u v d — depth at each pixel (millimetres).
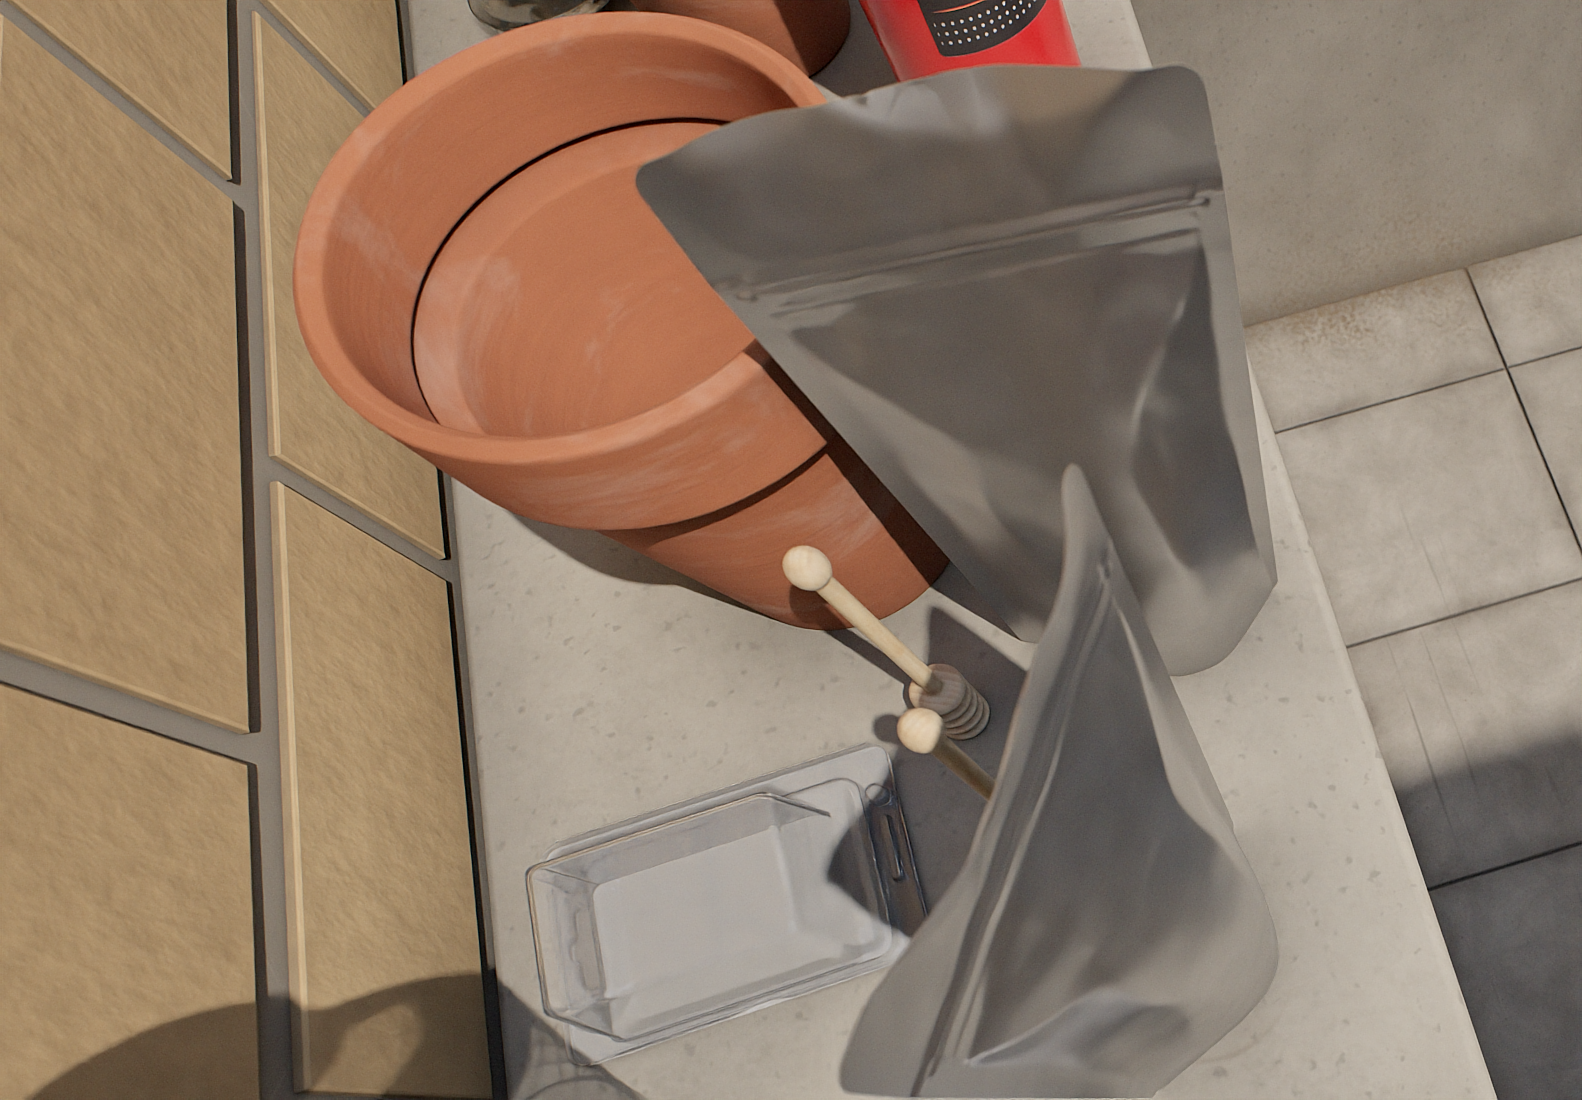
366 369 275
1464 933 1060
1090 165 224
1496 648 1139
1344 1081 354
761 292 234
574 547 414
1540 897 1067
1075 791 217
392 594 381
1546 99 1089
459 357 308
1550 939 1056
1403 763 1108
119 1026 257
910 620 402
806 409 284
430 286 308
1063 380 269
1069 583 193
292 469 358
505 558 413
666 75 307
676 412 261
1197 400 293
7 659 260
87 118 321
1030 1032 221
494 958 381
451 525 426
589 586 409
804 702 395
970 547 337
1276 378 1234
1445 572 1164
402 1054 329
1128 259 247
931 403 267
